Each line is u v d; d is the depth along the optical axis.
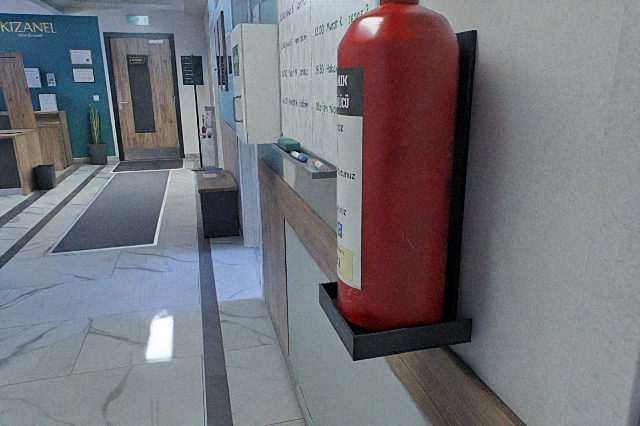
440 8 0.672
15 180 5.921
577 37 0.442
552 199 0.489
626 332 0.400
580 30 0.438
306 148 1.492
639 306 0.386
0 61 6.111
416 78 0.541
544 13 0.480
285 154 1.428
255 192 3.835
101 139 8.324
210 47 6.822
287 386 2.138
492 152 0.580
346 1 1.017
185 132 8.664
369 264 0.611
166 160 8.493
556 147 0.478
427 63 0.539
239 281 3.276
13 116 6.386
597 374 0.433
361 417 1.191
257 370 2.259
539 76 0.493
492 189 0.586
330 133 1.216
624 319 0.401
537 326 0.527
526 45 0.508
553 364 0.508
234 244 4.032
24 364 2.336
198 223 4.651
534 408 0.544
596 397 0.437
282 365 2.296
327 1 1.150
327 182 1.328
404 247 0.595
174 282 3.272
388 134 0.559
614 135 0.395
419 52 0.533
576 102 0.449
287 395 2.076
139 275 3.399
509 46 0.535
